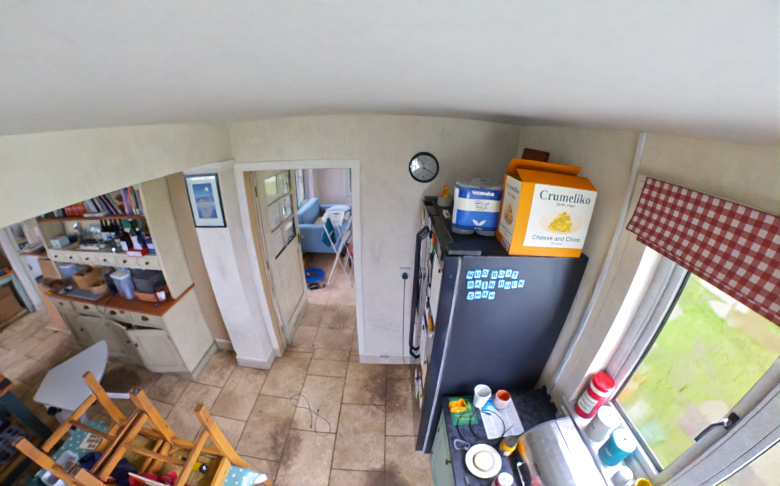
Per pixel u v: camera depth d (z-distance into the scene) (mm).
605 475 755
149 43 195
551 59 287
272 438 1812
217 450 1005
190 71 331
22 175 474
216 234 1878
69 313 1896
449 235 1285
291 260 2969
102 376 1307
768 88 150
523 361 1325
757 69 131
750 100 193
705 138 513
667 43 155
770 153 347
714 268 463
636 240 819
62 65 175
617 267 918
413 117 1758
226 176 1781
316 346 2864
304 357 2696
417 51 332
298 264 3216
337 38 278
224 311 2190
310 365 2602
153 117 778
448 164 1896
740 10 84
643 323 852
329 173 5743
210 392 2109
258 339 2331
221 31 212
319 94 756
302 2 179
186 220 2029
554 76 364
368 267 2234
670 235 613
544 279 1106
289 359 2647
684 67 186
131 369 2121
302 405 2150
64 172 617
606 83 331
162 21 160
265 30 230
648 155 739
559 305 1171
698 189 555
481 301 1145
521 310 1174
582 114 705
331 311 3469
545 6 161
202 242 1904
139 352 1913
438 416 1520
